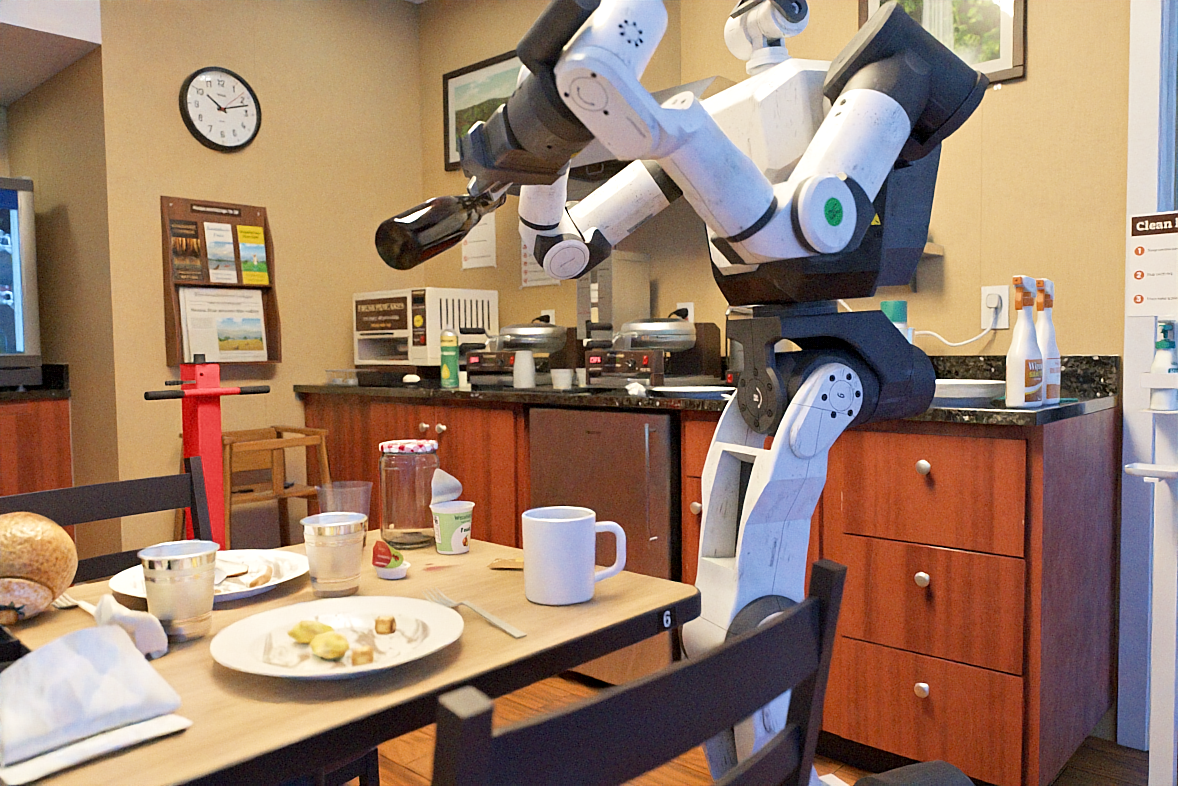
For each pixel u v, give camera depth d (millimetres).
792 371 1204
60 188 3443
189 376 2112
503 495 2853
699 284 3086
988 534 1839
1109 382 2231
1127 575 2231
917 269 2568
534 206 1371
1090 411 2034
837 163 927
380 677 781
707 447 2306
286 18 3597
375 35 3906
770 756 703
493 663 811
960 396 1905
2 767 612
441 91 3983
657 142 792
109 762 625
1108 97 2222
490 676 796
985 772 1866
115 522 3219
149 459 3249
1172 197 2199
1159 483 1840
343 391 3403
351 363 3860
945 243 2510
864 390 1240
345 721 690
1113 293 2235
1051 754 1875
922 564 1936
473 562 1196
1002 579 1824
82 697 650
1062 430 1872
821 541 2112
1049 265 2331
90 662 668
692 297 3109
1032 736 1817
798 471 1172
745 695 631
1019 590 1803
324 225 3747
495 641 872
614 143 806
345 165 3813
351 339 3857
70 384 3472
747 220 862
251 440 3412
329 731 678
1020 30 2332
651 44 794
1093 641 2108
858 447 2024
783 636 674
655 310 3222
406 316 3441
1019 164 2369
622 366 2653
